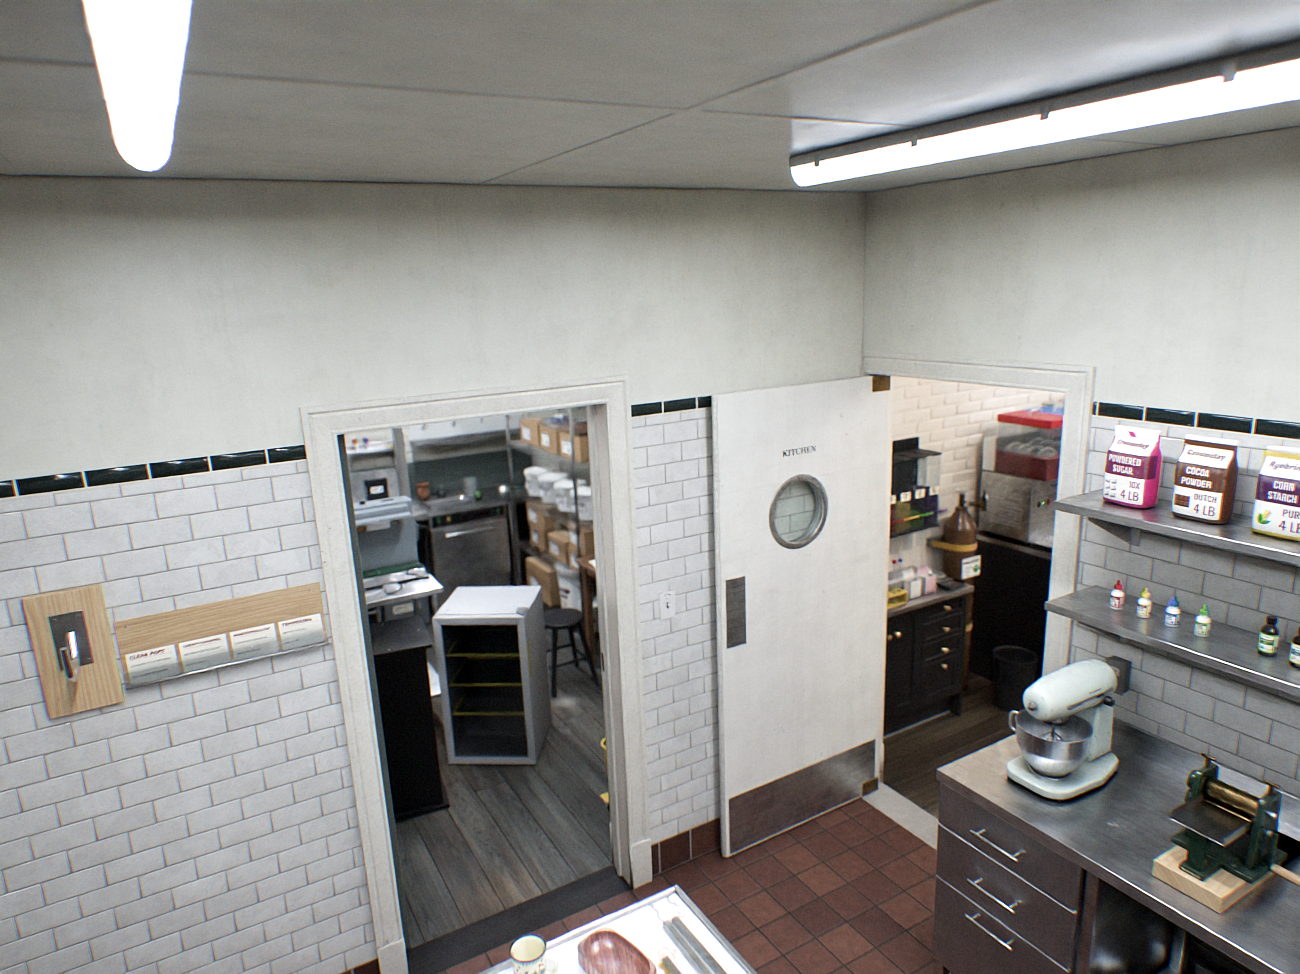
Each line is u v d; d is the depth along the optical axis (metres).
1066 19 1.143
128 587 2.404
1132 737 2.780
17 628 2.289
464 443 6.914
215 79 1.260
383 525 4.677
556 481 5.941
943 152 1.900
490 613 4.335
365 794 2.868
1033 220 2.850
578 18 1.052
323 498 2.612
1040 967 2.518
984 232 3.023
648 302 3.069
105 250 2.226
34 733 2.357
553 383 2.919
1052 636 3.023
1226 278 2.369
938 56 1.313
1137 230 2.559
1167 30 1.218
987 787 2.635
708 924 2.123
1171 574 2.632
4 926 2.412
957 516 4.849
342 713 2.790
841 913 3.361
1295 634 2.358
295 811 2.774
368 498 6.229
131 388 2.315
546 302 2.872
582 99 1.513
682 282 3.124
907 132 1.960
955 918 2.795
